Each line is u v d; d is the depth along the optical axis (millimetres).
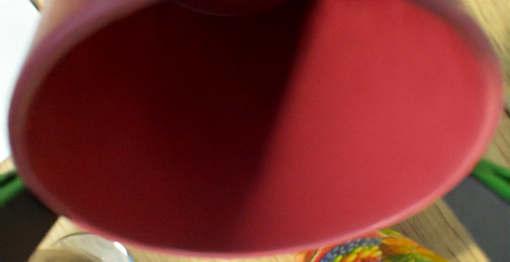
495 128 67
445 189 82
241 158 120
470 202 79
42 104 70
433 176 85
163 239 97
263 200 111
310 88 129
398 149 96
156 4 145
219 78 139
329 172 110
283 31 150
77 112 89
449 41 73
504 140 230
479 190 76
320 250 192
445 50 77
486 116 66
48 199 74
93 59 101
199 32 151
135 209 96
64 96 83
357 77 116
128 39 122
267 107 131
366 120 108
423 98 90
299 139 120
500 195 71
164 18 144
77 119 88
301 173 114
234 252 102
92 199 87
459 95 75
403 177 93
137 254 225
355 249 169
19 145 62
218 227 105
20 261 71
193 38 147
